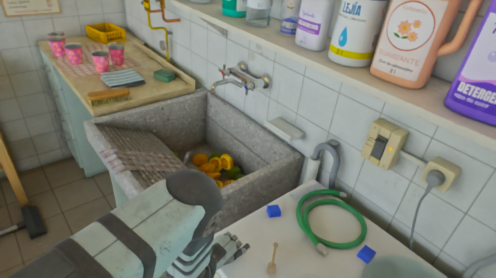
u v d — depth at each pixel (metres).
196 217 0.360
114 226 0.315
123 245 0.304
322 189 1.043
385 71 0.717
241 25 1.016
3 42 1.821
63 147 2.342
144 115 1.413
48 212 1.964
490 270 0.822
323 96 1.068
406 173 0.920
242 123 1.423
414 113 0.644
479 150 0.756
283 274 0.805
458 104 0.614
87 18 2.033
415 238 0.964
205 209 0.375
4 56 1.855
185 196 0.370
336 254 0.868
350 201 1.119
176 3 1.222
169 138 1.568
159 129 1.503
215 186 0.400
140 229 0.323
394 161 0.910
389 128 0.875
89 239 0.299
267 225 0.931
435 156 0.841
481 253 0.826
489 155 0.743
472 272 0.819
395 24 0.668
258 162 1.413
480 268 0.840
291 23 0.941
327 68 0.774
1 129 2.028
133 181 1.021
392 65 0.701
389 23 0.679
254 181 1.080
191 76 1.725
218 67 1.498
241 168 1.540
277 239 0.893
